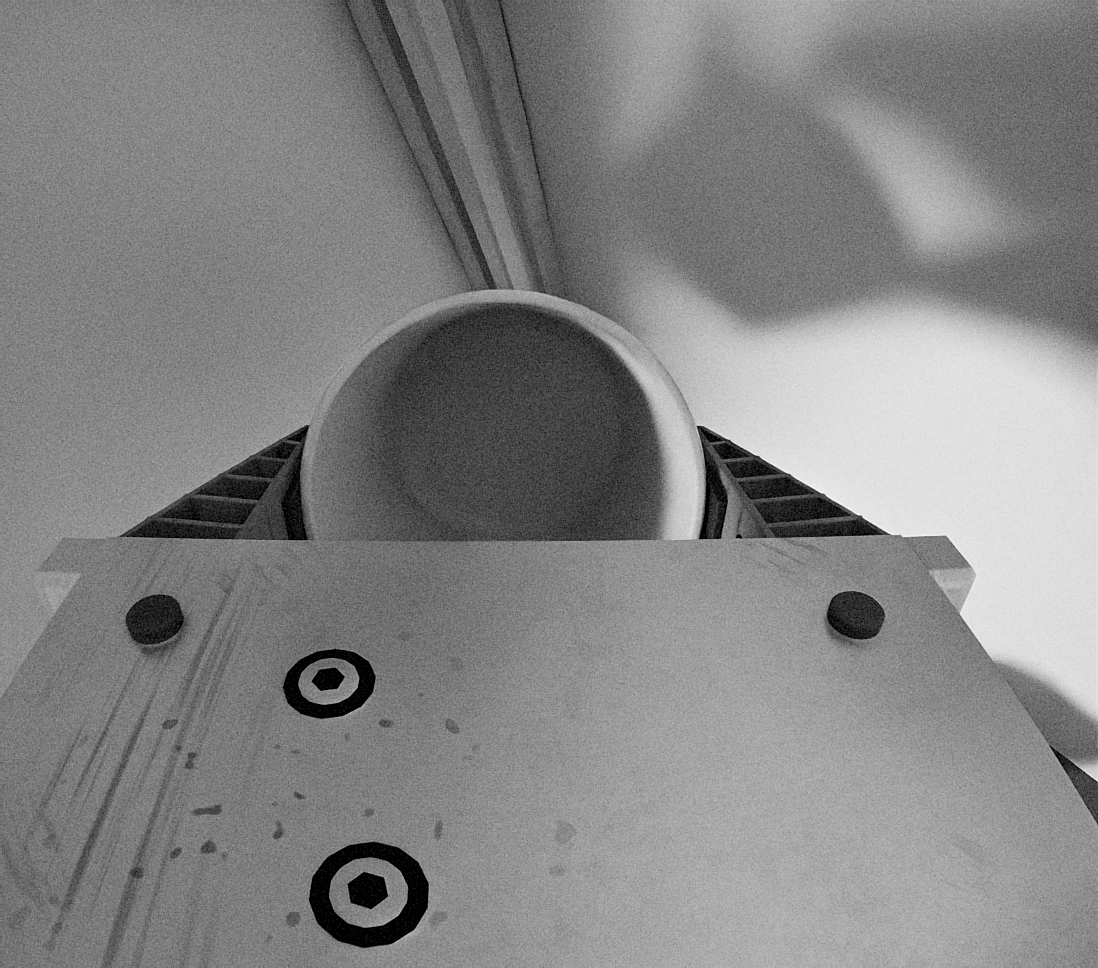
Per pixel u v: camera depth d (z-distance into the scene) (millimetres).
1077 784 397
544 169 239
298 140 177
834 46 117
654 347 319
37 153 112
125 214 144
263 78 153
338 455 150
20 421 148
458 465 216
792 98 138
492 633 65
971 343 167
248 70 147
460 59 169
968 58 98
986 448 201
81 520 186
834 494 323
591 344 205
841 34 114
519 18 169
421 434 213
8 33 88
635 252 252
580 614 68
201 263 175
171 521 108
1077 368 143
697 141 174
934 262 153
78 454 172
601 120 192
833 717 57
